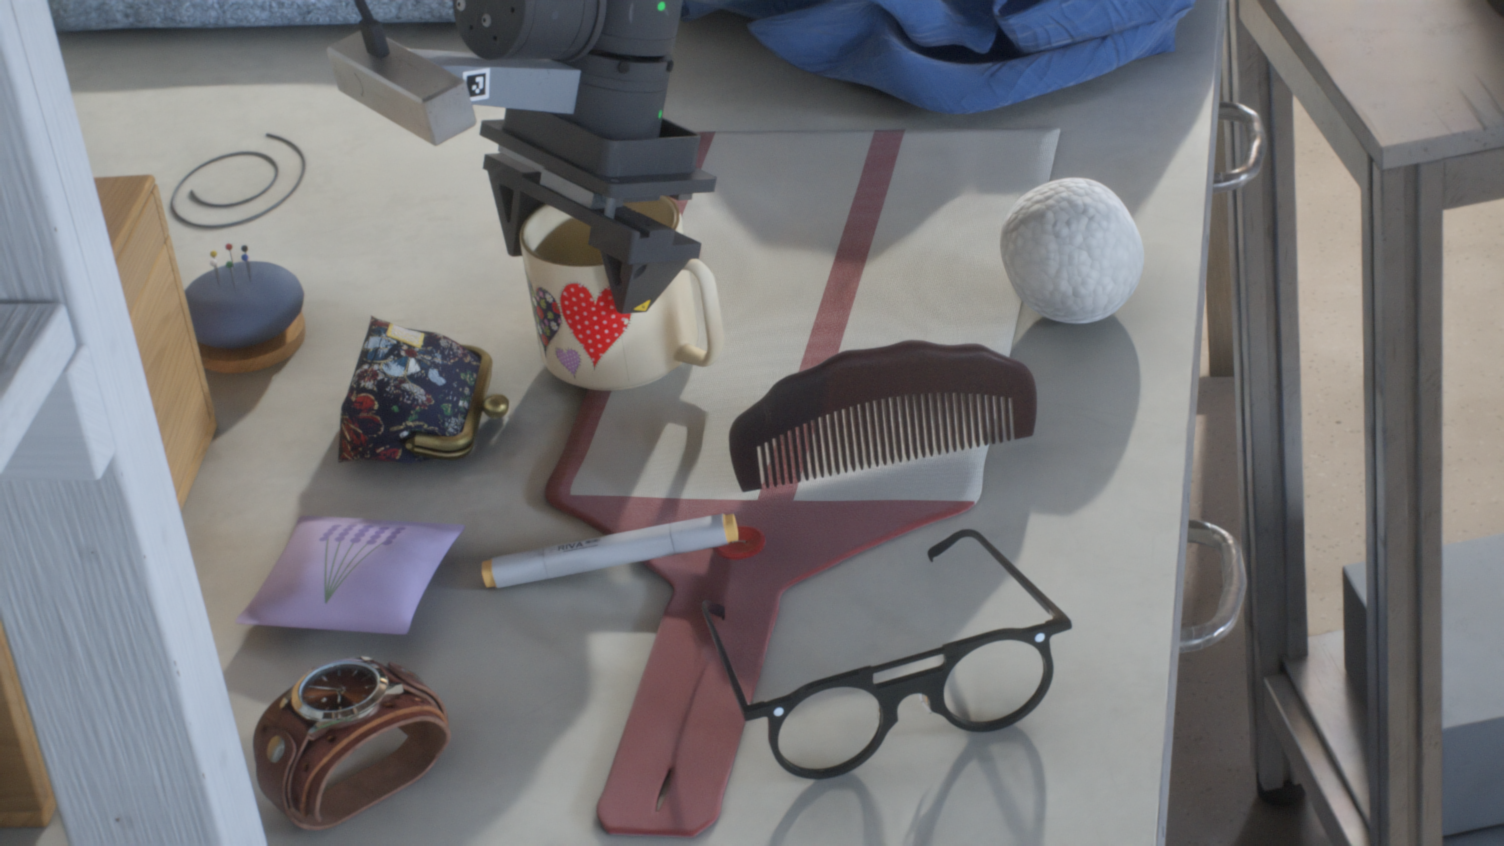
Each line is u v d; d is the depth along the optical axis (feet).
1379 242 6.512
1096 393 5.212
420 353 5.329
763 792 4.477
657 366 5.326
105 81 6.564
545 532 5.059
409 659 4.823
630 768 4.536
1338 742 8.017
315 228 5.956
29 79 3.466
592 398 5.349
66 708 3.934
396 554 4.917
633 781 4.512
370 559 4.909
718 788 4.479
